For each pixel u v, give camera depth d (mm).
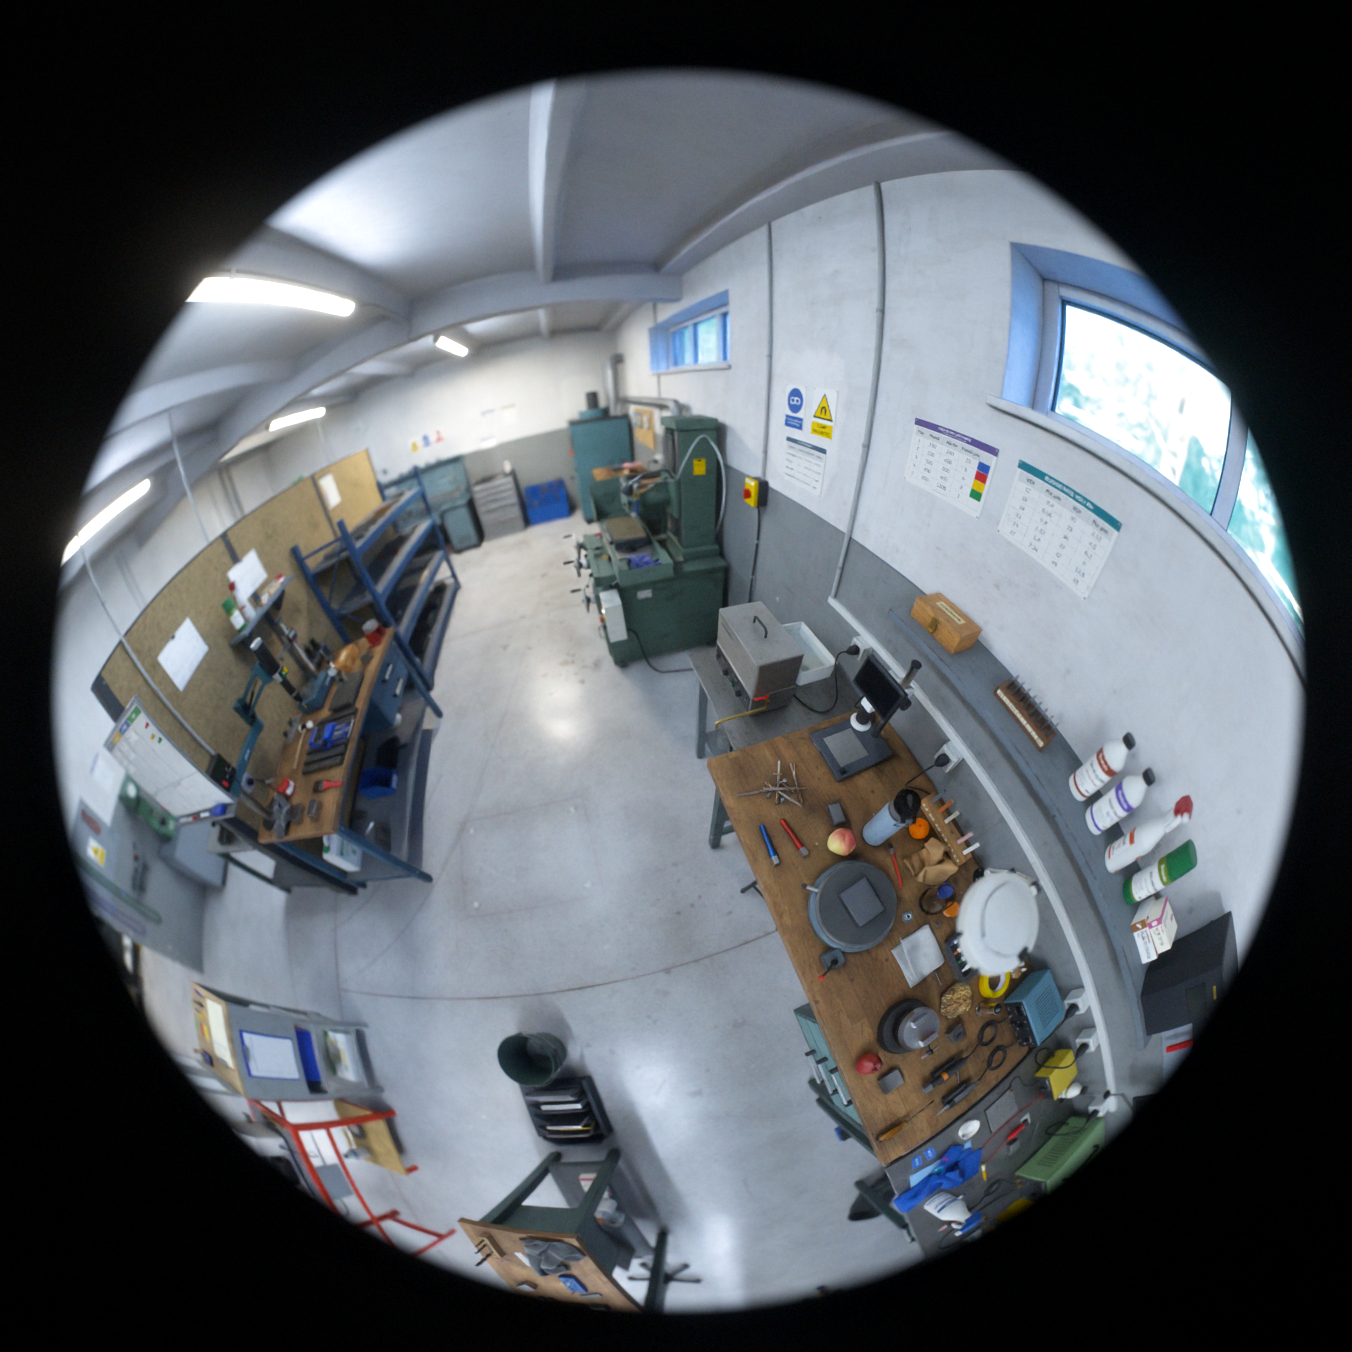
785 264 711
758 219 561
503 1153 540
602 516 2627
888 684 886
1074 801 437
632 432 3934
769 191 344
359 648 1716
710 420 1706
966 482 649
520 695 2546
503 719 2397
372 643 1713
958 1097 307
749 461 1691
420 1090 703
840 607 1369
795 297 803
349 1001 952
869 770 1115
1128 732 322
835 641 1495
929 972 637
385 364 1958
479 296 1109
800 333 910
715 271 1077
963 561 762
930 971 637
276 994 722
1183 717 202
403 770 1871
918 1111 335
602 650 2842
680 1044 1099
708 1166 594
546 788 2035
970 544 719
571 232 712
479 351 2897
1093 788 395
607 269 1226
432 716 2428
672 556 2387
